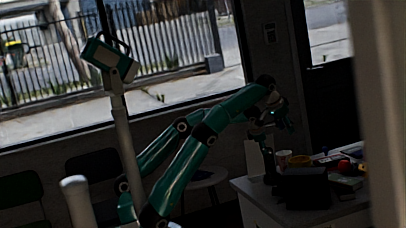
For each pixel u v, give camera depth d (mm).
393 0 580
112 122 4236
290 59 4533
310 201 2211
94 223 2004
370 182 714
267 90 1930
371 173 706
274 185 2543
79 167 4046
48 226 3828
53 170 4102
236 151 4527
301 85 4591
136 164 2066
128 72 1988
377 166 688
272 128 4591
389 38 602
